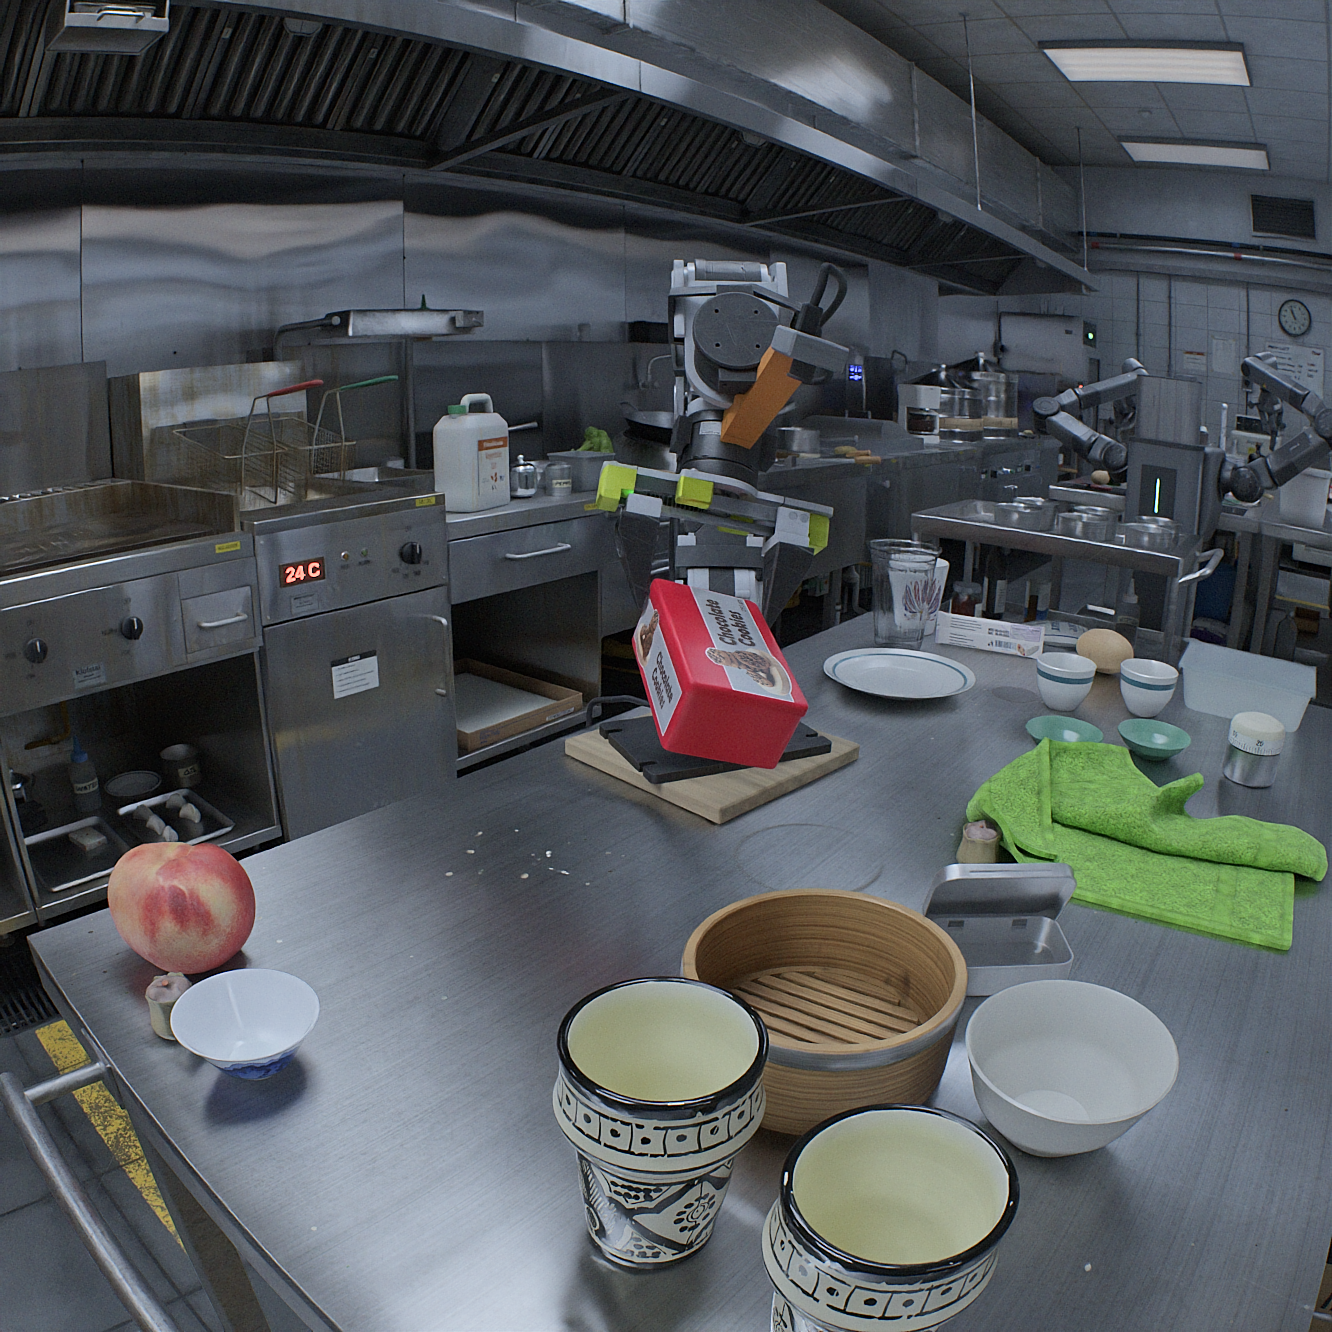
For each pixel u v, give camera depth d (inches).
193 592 70.13
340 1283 13.05
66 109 79.08
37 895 64.61
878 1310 8.88
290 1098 17.63
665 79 93.93
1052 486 119.60
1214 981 19.03
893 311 223.23
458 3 94.41
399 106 105.53
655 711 22.72
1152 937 21.37
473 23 74.66
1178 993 18.90
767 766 22.31
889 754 34.42
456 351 124.91
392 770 87.87
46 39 52.95
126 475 91.69
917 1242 11.31
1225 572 130.80
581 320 146.69
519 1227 14.52
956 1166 10.93
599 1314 12.58
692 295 24.46
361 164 109.68
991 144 204.41
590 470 104.69
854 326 209.55
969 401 190.43
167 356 100.44
